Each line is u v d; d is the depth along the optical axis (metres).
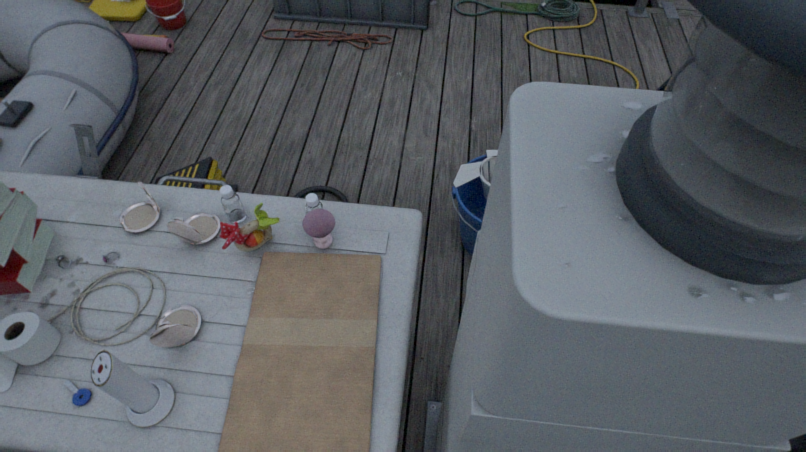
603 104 0.400
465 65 2.172
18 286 0.841
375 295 0.859
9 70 1.891
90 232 0.941
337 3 2.292
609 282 0.301
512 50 2.244
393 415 0.751
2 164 1.362
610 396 0.387
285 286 0.867
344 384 0.764
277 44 2.247
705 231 0.295
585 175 0.353
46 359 0.792
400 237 0.945
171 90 2.050
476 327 0.493
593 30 2.351
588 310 0.290
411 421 1.275
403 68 2.153
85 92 1.594
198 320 0.825
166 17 2.223
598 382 0.365
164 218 0.960
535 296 0.295
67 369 0.783
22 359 0.762
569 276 0.303
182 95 2.027
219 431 0.728
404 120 1.955
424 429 1.264
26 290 0.854
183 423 0.734
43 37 1.691
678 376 0.340
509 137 0.380
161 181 1.054
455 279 1.528
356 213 0.977
